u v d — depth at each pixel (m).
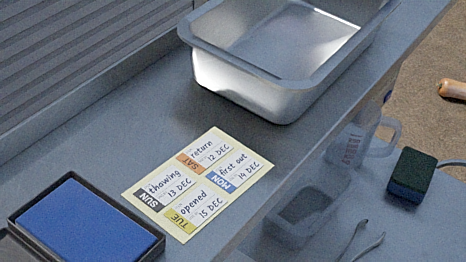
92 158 0.549
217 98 0.630
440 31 3.078
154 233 0.482
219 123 0.601
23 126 0.532
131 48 1.279
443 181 1.058
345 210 0.985
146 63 0.651
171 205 0.516
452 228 0.979
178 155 0.560
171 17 1.354
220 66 0.599
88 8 1.106
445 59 2.889
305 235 0.939
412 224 0.977
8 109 1.052
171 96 0.625
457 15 3.222
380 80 0.692
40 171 0.531
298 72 0.676
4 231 0.473
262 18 0.742
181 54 0.680
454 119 2.554
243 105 0.614
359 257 0.918
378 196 1.016
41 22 1.024
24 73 1.046
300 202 0.989
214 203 0.522
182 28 0.603
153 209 0.510
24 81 1.053
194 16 0.621
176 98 0.623
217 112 0.613
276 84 0.551
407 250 0.937
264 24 0.741
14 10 0.958
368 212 0.987
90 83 0.585
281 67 0.680
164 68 0.658
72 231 0.470
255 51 0.697
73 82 1.169
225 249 0.497
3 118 1.054
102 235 0.470
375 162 1.076
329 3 0.767
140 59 0.638
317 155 0.607
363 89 0.667
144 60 0.645
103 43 1.194
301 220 0.961
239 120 0.608
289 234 0.938
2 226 0.483
